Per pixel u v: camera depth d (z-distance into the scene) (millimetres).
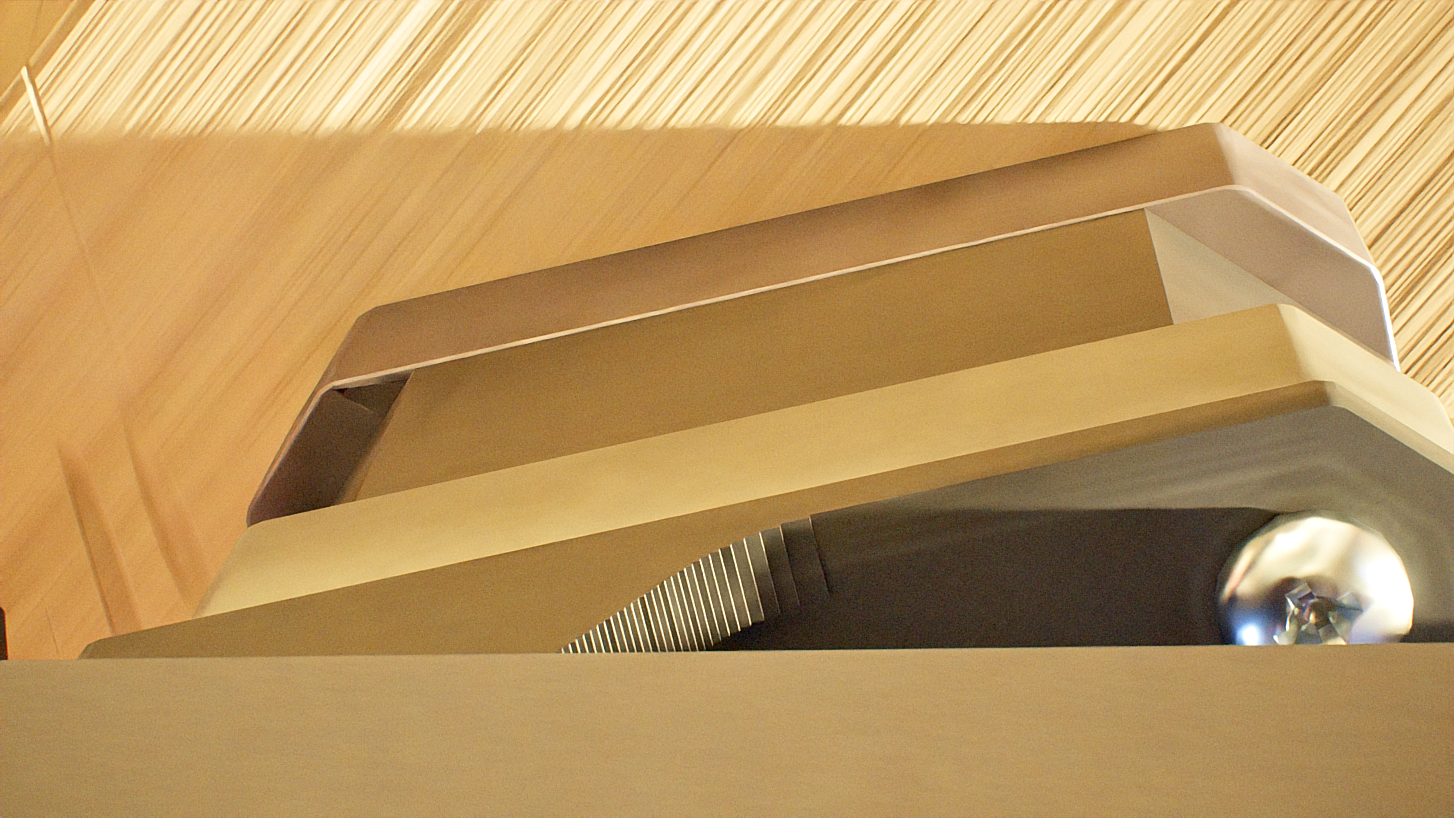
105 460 143
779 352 121
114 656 106
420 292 140
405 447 121
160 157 139
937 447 107
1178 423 103
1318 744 51
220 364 142
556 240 139
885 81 137
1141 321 114
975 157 138
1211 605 104
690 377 120
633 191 139
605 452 114
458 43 137
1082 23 136
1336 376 106
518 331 131
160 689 54
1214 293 121
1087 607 104
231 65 138
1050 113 137
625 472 112
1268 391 104
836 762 51
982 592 104
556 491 111
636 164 138
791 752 51
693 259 135
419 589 105
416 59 138
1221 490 103
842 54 137
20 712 53
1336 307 128
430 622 102
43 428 143
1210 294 120
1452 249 138
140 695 54
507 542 108
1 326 142
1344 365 108
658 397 119
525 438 118
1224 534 103
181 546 144
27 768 51
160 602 145
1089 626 104
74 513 144
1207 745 51
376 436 129
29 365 142
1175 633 104
